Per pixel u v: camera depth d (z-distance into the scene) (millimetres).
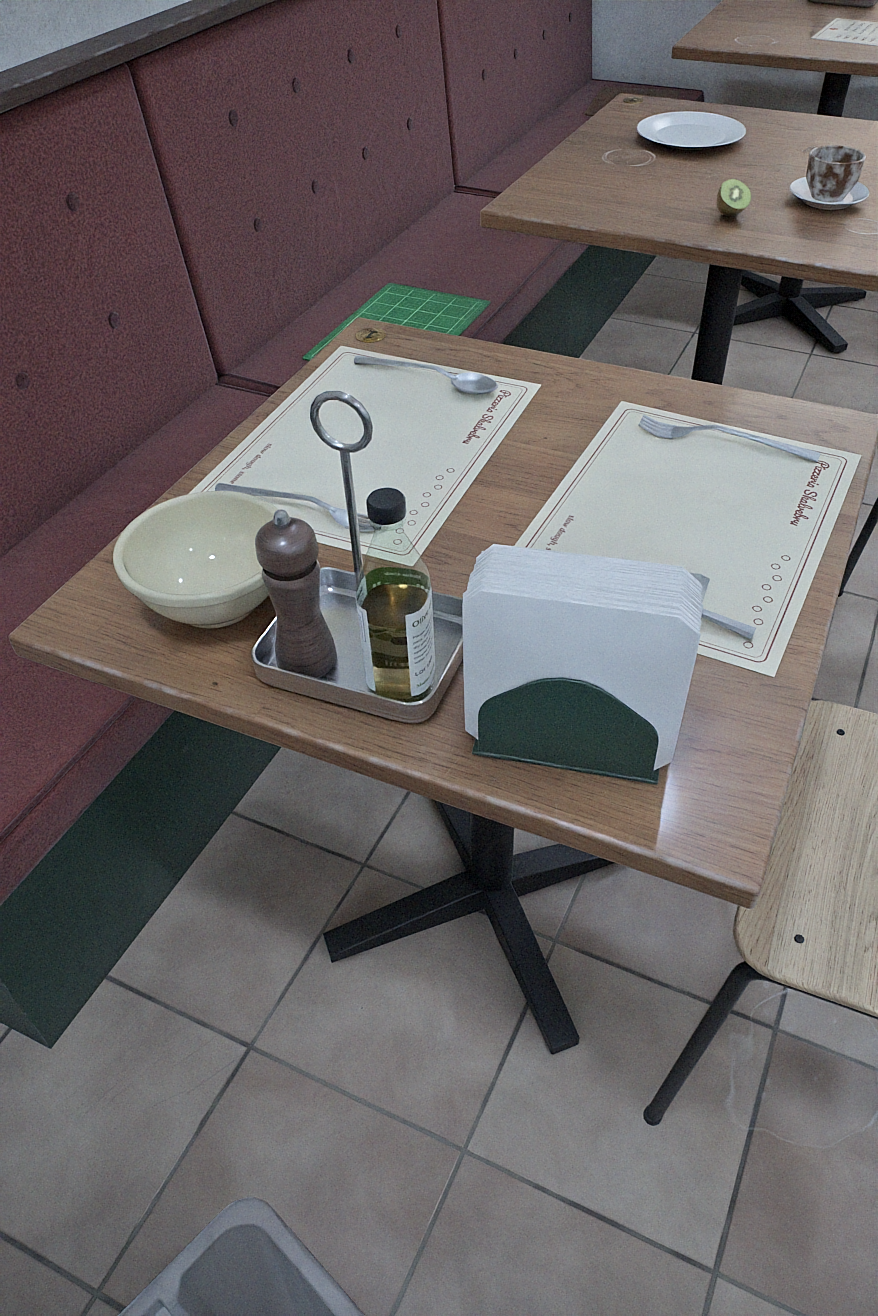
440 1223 1236
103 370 1575
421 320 1981
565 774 785
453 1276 1195
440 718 830
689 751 798
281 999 1454
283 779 1744
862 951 989
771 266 1473
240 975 1481
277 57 1778
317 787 1729
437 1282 1191
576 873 1570
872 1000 952
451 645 887
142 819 1450
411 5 2127
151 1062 1391
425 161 2327
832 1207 1237
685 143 1805
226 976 1481
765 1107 1325
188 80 1598
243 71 1708
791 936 1002
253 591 865
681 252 1519
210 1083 1368
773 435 1123
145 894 1517
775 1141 1294
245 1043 1408
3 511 1462
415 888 1579
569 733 758
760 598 926
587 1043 1393
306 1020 1428
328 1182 1274
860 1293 1171
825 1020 1408
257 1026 1424
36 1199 1269
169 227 1634
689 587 690
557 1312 1166
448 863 1611
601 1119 1320
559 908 1547
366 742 814
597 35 3123
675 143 1806
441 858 1618
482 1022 1419
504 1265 1202
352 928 1494
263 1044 1405
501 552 717
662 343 2836
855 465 1074
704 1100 1334
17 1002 1306
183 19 1539
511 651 720
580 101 2981
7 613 1388
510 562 708
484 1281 1191
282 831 1666
